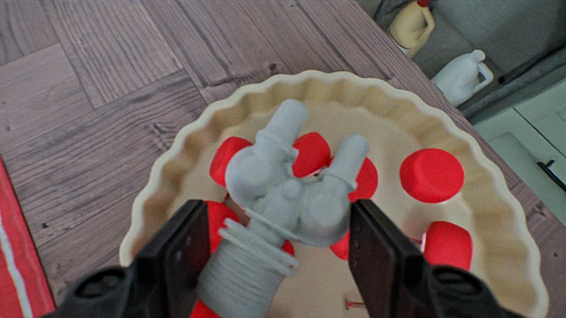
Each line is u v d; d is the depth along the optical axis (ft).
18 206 0.639
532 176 2.538
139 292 0.194
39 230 0.628
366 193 0.546
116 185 0.673
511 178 0.747
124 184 0.675
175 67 0.797
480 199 0.635
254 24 0.870
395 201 0.680
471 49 4.006
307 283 0.604
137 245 0.519
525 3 3.270
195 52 0.819
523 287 0.545
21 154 0.684
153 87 0.771
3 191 0.648
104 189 0.668
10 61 0.770
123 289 0.173
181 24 0.851
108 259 0.617
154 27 0.841
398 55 0.865
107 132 0.718
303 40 0.861
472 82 3.003
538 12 3.214
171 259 0.214
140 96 0.759
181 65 0.801
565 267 0.676
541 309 0.506
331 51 0.853
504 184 0.586
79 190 0.664
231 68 0.809
